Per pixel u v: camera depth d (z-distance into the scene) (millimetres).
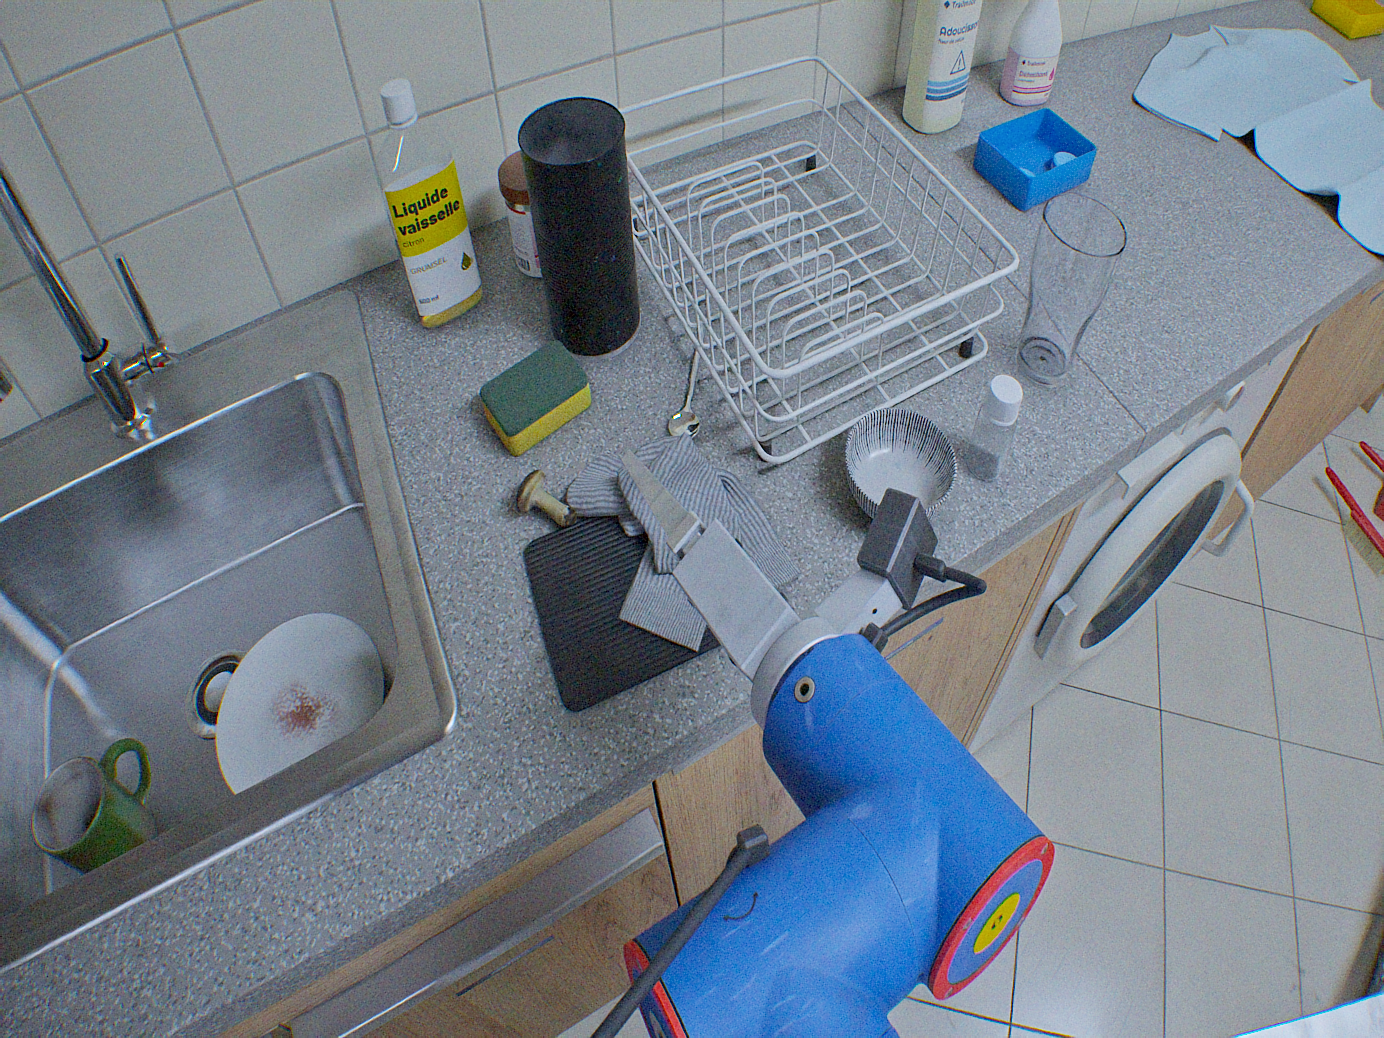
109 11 571
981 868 313
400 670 607
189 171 691
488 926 675
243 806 531
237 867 508
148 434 716
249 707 737
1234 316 939
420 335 821
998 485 760
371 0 709
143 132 644
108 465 692
